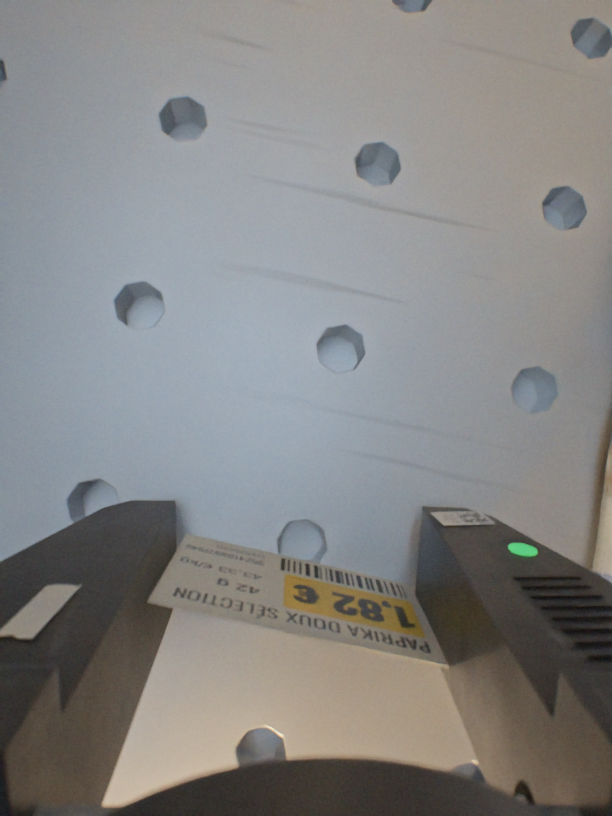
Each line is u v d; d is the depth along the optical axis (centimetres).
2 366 14.7
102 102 15.5
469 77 16.3
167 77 15.7
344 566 15.0
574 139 16.4
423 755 14.8
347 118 16.0
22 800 5.8
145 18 15.7
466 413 15.6
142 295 16.3
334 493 15.1
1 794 5.5
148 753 14.3
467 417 15.6
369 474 15.2
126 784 14.2
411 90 16.2
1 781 5.4
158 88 15.6
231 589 12.3
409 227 15.8
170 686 14.5
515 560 11.3
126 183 15.4
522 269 16.0
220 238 15.4
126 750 14.3
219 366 15.2
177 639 14.6
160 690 14.4
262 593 12.4
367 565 15.1
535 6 16.7
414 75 16.2
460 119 16.2
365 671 14.8
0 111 15.2
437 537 12.5
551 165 16.3
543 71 16.5
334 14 16.2
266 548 14.9
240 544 14.9
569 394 15.8
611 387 15.9
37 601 9.1
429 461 15.4
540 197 16.2
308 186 15.7
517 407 15.7
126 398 14.9
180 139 16.8
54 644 8.1
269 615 11.5
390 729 14.8
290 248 15.5
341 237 15.7
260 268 15.4
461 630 10.7
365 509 15.2
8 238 15.0
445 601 11.8
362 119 16.0
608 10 16.8
